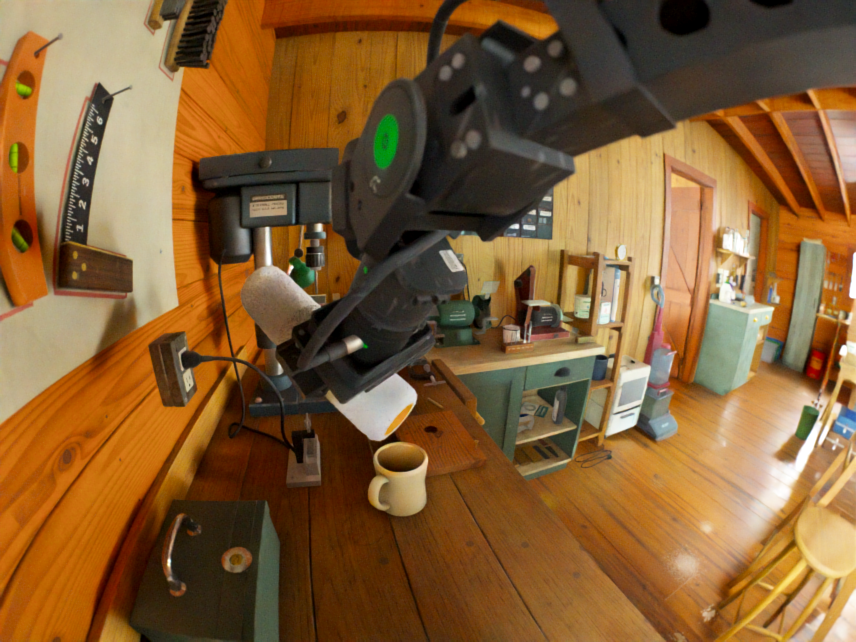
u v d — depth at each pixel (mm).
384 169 128
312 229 719
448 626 275
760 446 1586
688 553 1003
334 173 170
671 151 1997
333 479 530
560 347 1528
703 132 2079
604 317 1725
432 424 691
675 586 860
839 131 878
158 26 232
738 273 2727
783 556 473
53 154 144
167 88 337
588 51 64
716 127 2066
